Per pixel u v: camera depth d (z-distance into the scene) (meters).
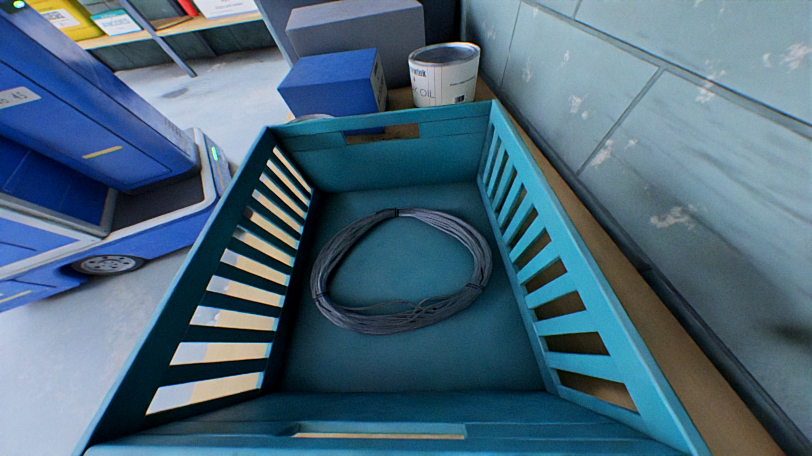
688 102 0.267
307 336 0.342
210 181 0.680
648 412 0.137
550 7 0.444
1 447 0.487
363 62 0.576
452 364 0.300
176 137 0.672
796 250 0.212
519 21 0.549
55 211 0.508
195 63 1.997
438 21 0.909
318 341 0.336
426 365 0.303
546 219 0.225
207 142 0.859
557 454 0.119
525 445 0.129
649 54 0.296
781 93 0.203
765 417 0.258
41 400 0.533
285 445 0.137
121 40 1.544
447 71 0.529
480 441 0.136
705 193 0.269
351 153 0.411
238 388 0.318
